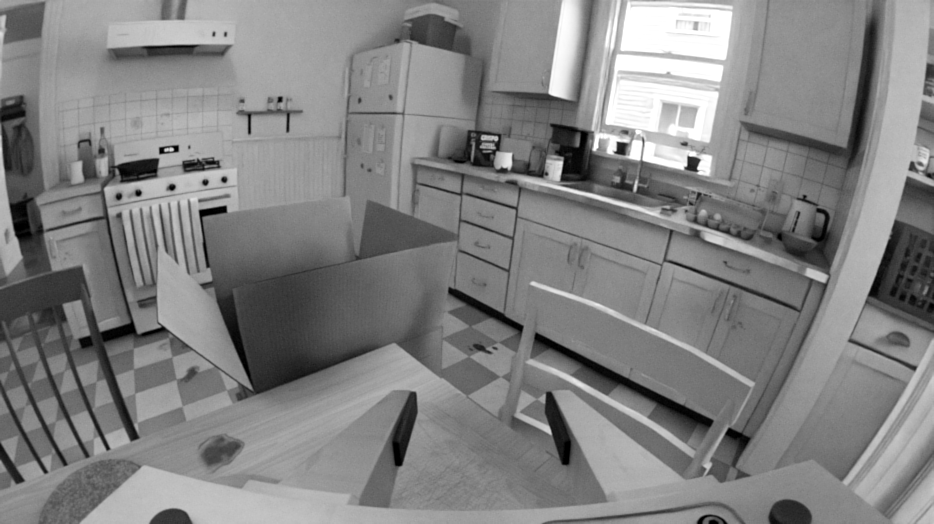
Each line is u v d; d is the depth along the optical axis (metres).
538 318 0.663
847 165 1.401
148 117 1.513
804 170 1.554
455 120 2.610
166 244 1.437
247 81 1.959
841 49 1.069
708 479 0.067
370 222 1.036
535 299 0.654
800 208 1.446
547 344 2.191
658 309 1.628
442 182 2.320
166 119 1.617
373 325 0.694
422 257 0.709
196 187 1.524
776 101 1.322
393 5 2.528
